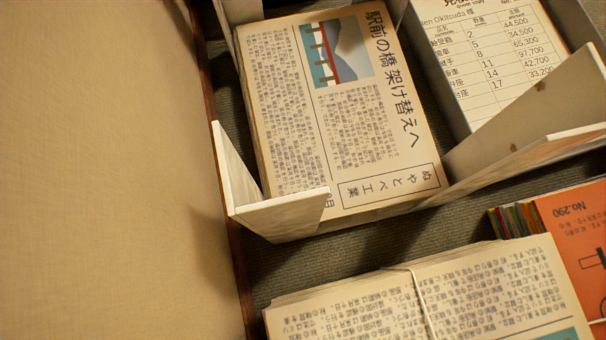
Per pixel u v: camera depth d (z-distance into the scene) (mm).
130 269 153
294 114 423
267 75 437
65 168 123
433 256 410
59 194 117
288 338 292
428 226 451
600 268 342
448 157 410
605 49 468
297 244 444
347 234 448
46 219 108
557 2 517
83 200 130
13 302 88
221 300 295
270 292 428
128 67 205
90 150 143
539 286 305
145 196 188
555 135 188
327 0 542
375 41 451
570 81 221
